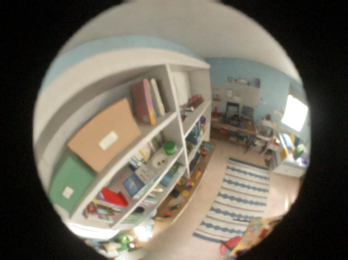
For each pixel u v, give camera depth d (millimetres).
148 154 508
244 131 1359
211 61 1338
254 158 1416
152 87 293
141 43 321
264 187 703
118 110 205
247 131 1302
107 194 241
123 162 220
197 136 938
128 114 239
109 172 180
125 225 248
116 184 395
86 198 94
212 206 1029
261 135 1216
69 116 146
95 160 170
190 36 394
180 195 833
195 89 975
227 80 1439
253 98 1206
